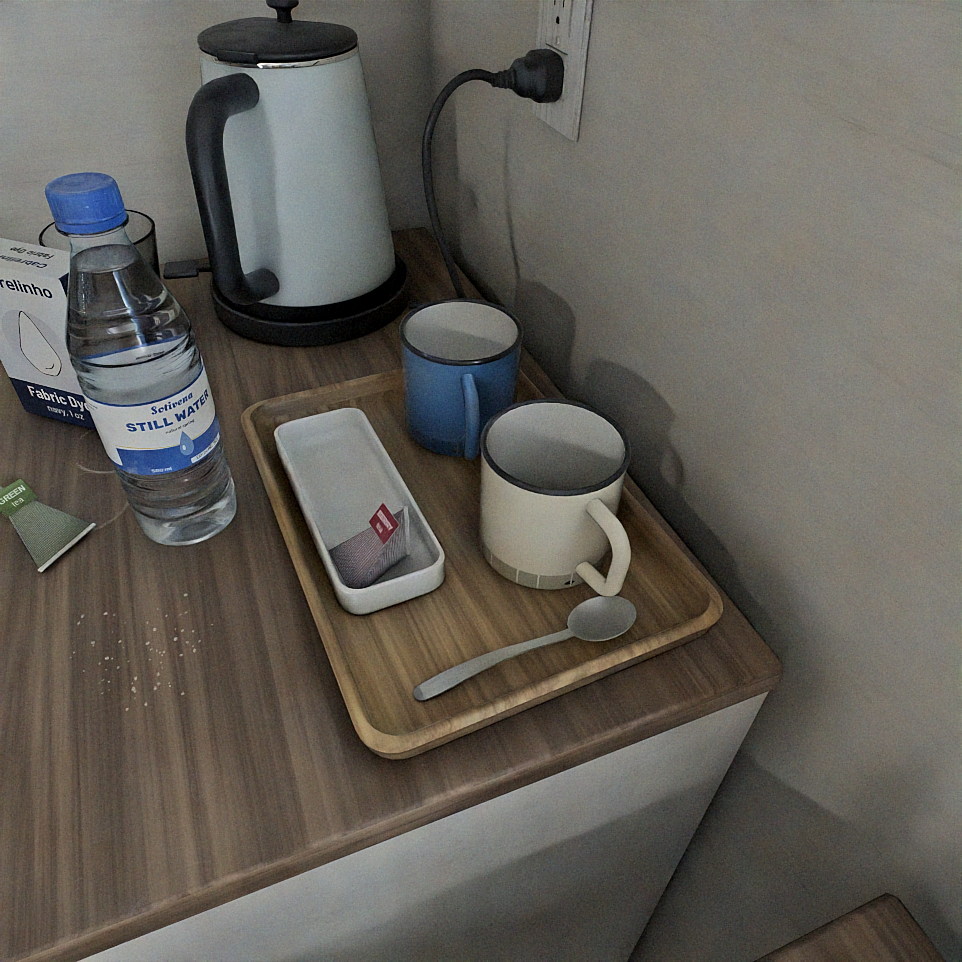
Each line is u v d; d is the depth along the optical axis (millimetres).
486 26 620
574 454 461
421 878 415
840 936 358
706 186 413
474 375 475
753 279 396
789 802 478
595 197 524
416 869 404
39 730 373
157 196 741
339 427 533
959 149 278
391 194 830
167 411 400
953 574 324
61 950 306
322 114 548
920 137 291
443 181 805
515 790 387
